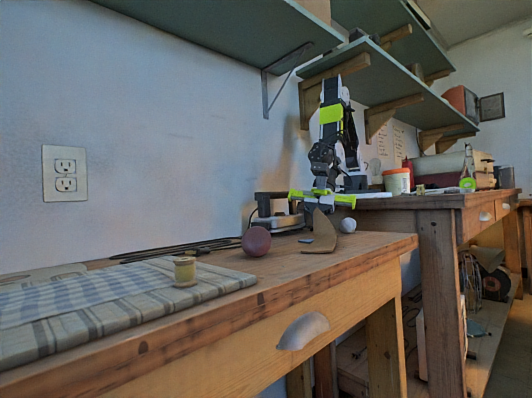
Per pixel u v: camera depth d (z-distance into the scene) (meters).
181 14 0.669
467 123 1.958
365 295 0.542
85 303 0.275
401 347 0.690
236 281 0.328
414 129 2.083
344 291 0.489
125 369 0.219
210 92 0.823
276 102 1.023
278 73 1.008
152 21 0.688
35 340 0.202
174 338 0.247
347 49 0.890
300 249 0.574
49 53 0.558
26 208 0.521
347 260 0.460
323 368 1.043
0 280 0.441
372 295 0.562
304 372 0.908
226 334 0.287
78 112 0.587
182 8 0.649
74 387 0.196
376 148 1.602
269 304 0.332
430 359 0.769
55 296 0.304
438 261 0.748
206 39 0.776
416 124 1.908
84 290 0.321
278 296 0.342
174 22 0.697
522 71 2.509
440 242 0.743
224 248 0.605
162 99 0.718
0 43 0.508
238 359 0.322
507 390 1.137
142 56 0.688
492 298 1.597
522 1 2.258
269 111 0.995
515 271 2.058
